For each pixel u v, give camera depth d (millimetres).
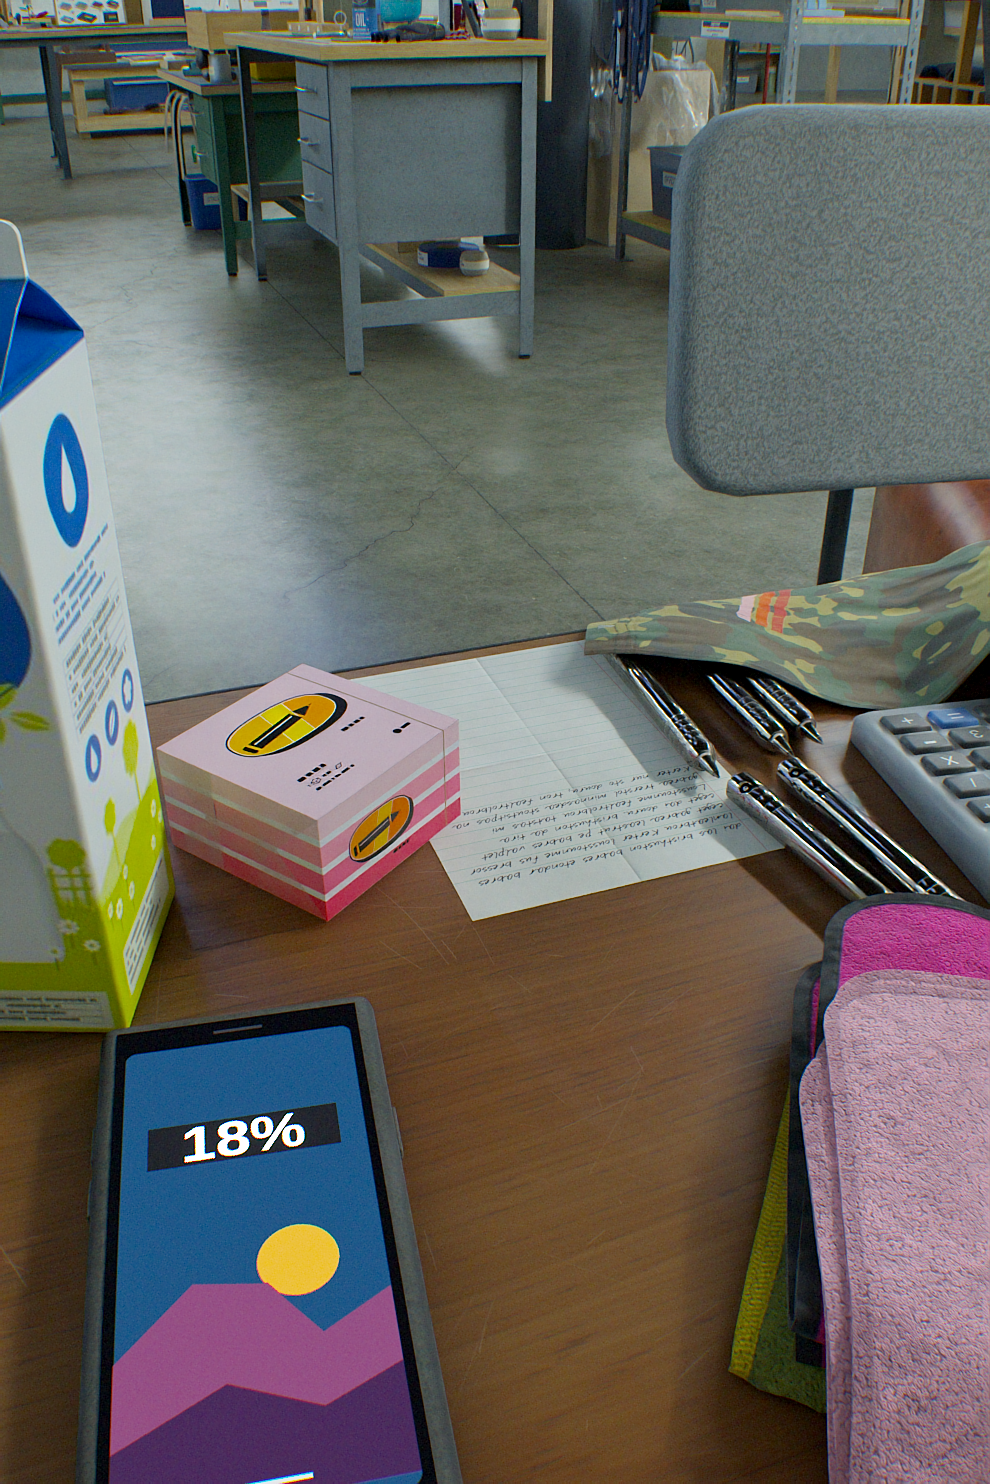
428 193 3574
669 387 1125
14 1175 331
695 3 4422
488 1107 352
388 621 2306
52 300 310
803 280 1079
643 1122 347
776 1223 309
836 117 1028
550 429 3275
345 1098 336
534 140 3549
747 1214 320
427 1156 337
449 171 3562
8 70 11670
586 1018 382
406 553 2576
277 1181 313
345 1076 343
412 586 2437
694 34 4347
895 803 480
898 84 5821
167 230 6005
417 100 3434
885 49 14497
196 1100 336
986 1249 283
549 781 494
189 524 2720
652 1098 355
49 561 308
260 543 2626
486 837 462
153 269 5170
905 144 1045
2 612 301
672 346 1105
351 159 3409
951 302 1114
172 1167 316
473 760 507
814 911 425
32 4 11460
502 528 2690
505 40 3417
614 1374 283
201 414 3408
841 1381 260
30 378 295
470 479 2951
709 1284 303
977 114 1050
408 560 2545
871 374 1129
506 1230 317
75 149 9267
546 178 5312
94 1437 256
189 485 2929
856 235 1071
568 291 4730
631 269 5096
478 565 2522
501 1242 314
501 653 587
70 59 9691
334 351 3974
